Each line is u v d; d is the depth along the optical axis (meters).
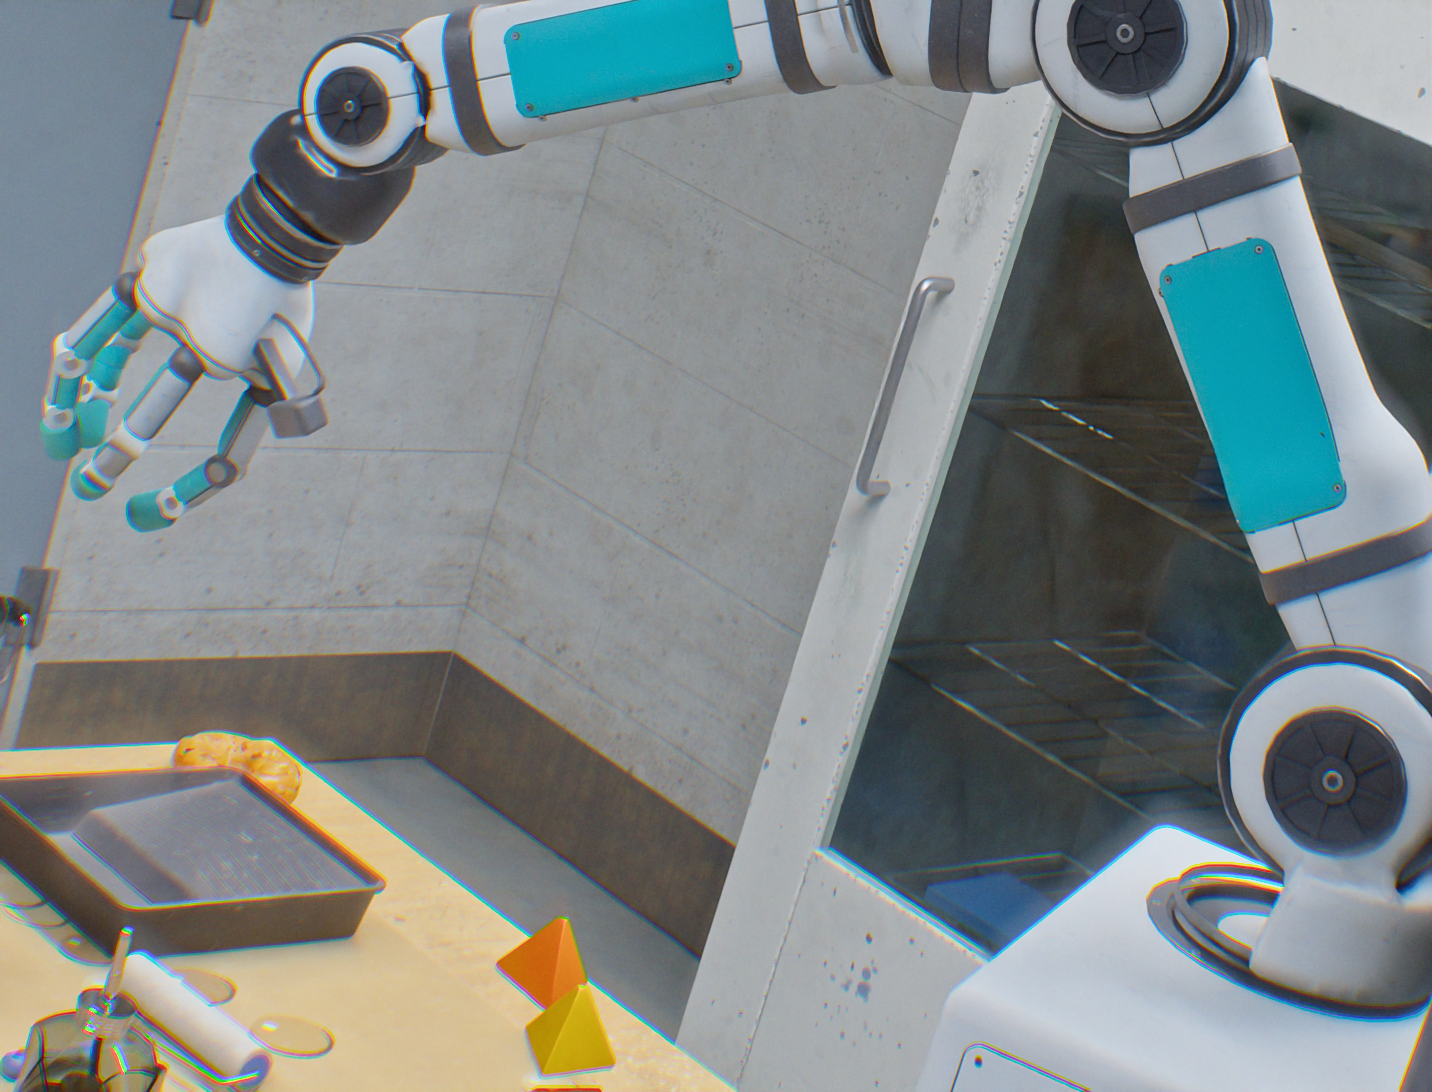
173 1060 2.013
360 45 1.814
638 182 4.814
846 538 3.730
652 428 4.754
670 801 4.669
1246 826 1.682
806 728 3.740
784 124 4.654
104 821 2.261
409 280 4.691
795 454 4.587
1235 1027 1.612
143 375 4.416
